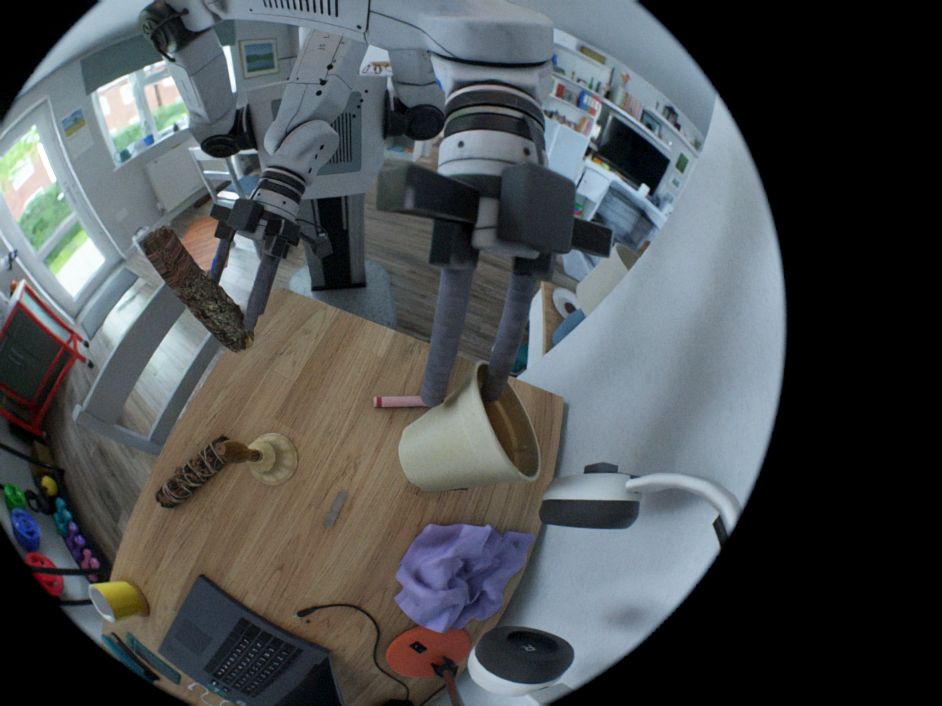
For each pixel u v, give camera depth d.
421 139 0.480
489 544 0.237
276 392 0.384
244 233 0.260
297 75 0.201
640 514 0.102
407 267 1.601
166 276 0.186
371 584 0.222
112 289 1.514
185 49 0.130
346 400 0.382
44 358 0.798
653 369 0.182
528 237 0.082
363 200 0.786
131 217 1.604
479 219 0.105
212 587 0.178
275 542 0.252
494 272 1.610
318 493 0.300
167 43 0.094
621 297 0.293
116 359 0.295
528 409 0.367
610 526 0.061
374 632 0.168
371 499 0.298
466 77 0.083
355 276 1.099
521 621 0.132
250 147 0.443
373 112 0.412
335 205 0.789
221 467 0.308
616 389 0.252
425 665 0.108
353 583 0.222
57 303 1.087
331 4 0.072
